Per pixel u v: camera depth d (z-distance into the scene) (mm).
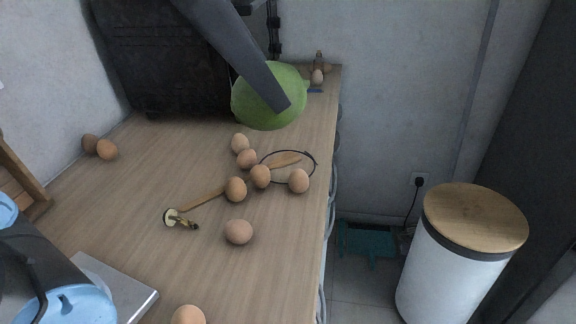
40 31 635
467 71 1144
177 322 361
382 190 1577
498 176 1197
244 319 411
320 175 651
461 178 1448
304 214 562
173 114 916
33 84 629
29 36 613
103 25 716
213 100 793
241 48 191
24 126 617
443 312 1082
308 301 427
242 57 196
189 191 628
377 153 1441
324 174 653
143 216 576
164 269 480
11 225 293
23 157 619
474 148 1338
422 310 1139
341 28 1127
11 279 211
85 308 233
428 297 1080
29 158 632
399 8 1054
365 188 1588
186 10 161
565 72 867
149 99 825
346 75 1234
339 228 1633
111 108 848
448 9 1031
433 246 961
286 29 1162
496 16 1019
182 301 436
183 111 835
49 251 275
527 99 1041
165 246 516
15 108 597
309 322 404
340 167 1531
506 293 1082
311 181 637
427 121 1297
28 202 594
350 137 1412
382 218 1688
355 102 1300
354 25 1113
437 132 1321
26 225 307
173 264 487
